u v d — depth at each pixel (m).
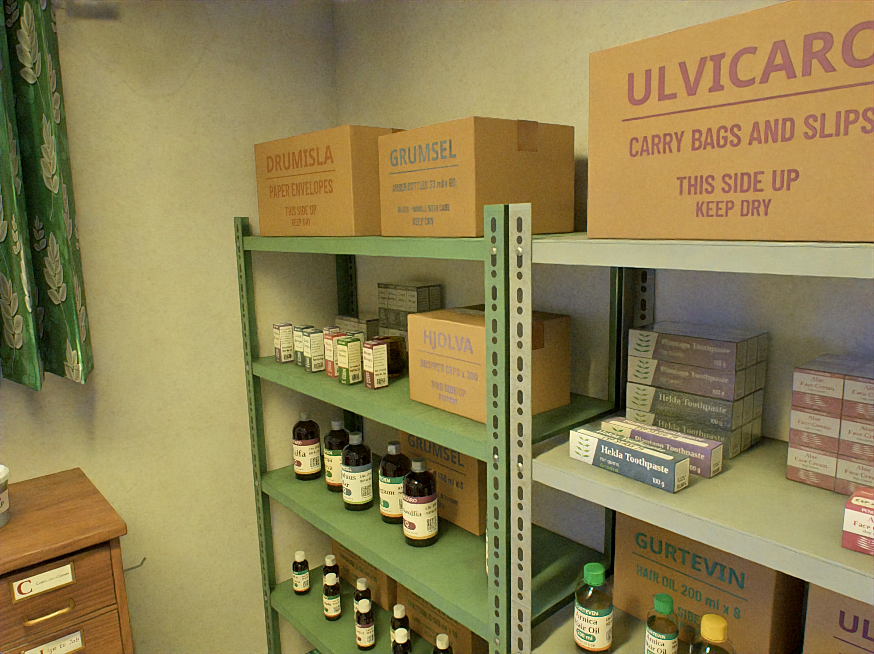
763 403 0.990
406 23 1.509
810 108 0.614
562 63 1.192
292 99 1.677
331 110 1.759
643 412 0.990
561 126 1.097
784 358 0.957
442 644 1.345
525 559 0.955
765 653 0.887
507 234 0.910
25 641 1.067
